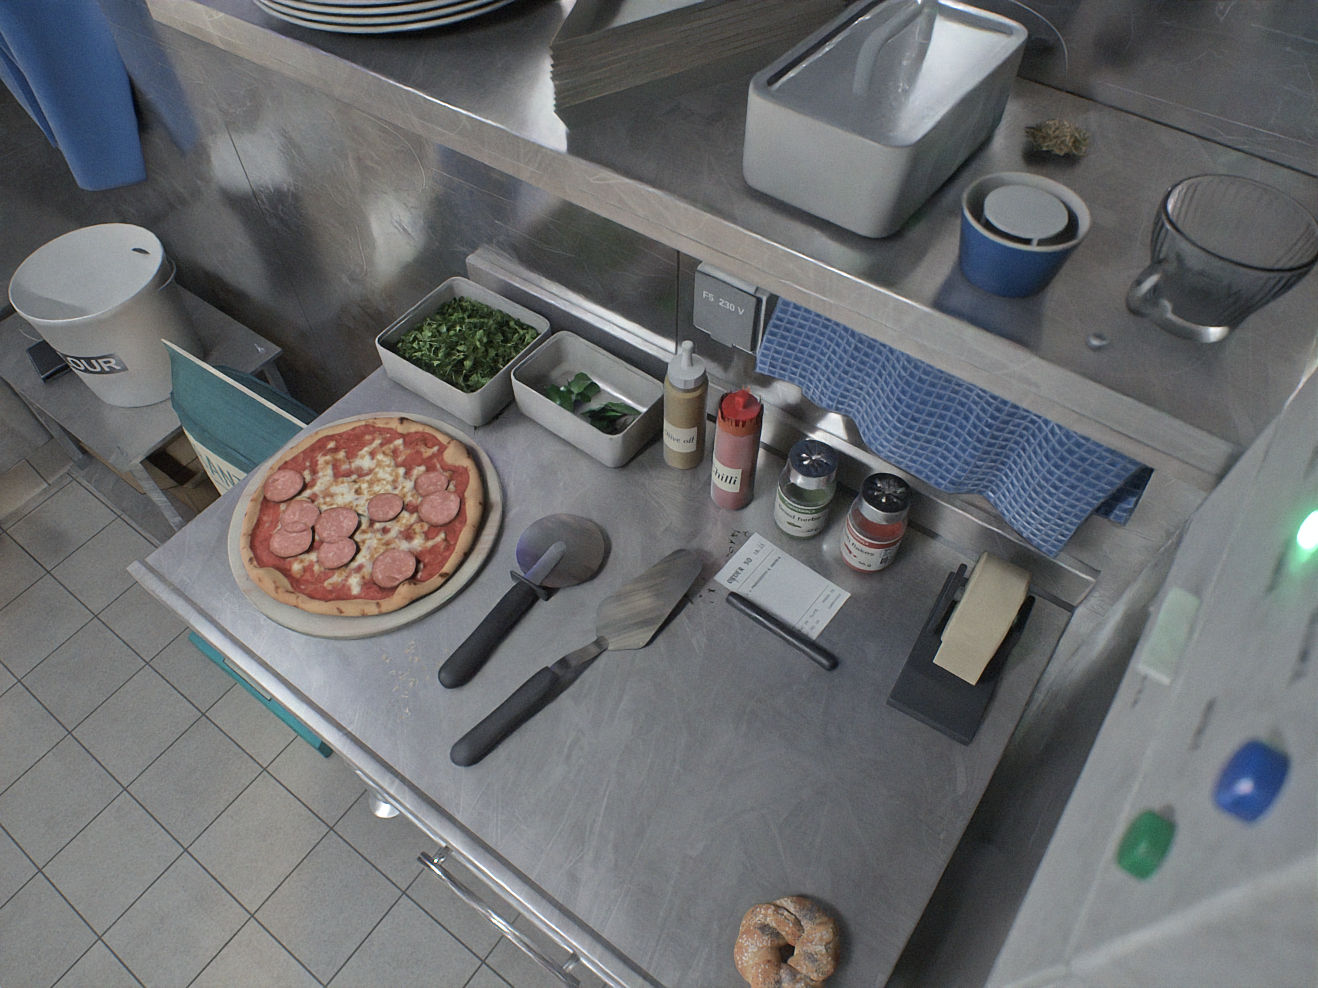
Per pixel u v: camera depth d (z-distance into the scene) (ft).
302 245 5.071
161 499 5.896
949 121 1.621
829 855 2.666
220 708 6.075
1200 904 0.592
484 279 4.043
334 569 3.190
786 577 3.245
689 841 2.695
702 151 1.900
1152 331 1.565
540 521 3.358
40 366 5.892
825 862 2.654
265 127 4.411
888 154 1.546
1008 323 1.578
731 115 1.983
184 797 5.708
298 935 5.218
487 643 3.036
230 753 5.885
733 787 2.792
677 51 1.923
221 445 4.768
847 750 2.860
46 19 4.588
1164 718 0.938
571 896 2.603
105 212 6.592
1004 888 2.230
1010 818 2.709
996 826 2.869
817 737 2.887
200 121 4.795
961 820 2.723
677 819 2.734
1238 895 0.551
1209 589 1.040
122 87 4.972
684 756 2.853
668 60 1.928
